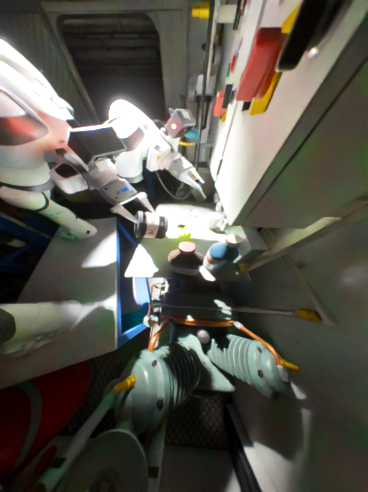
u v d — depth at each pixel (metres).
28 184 0.221
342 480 0.239
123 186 0.258
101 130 0.154
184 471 0.526
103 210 2.335
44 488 0.342
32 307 0.318
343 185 0.137
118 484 0.150
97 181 0.229
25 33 0.926
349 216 0.189
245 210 0.181
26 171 0.191
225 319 0.428
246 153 0.175
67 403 0.573
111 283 0.516
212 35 0.334
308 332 0.324
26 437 0.422
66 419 0.571
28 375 0.324
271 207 0.173
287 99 0.103
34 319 0.308
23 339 0.314
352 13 0.062
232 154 0.238
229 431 0.617
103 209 2.363
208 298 0.463
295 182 0.137
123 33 1.176
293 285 0.379
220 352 0.363
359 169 0.121
